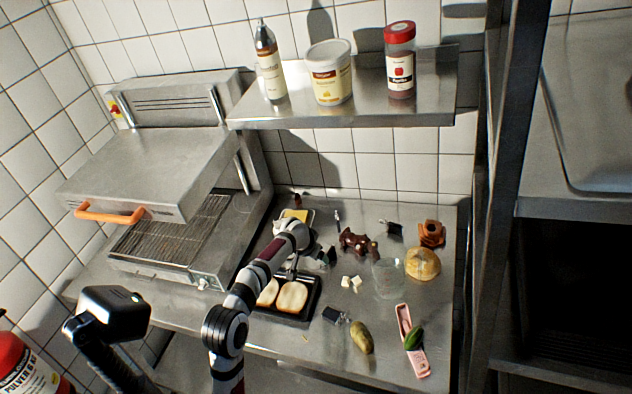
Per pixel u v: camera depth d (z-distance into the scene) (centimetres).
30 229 140.4
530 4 38.2
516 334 79.3
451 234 122.5
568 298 74.6
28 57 137.0
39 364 132.1
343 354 102.7
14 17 132.0
